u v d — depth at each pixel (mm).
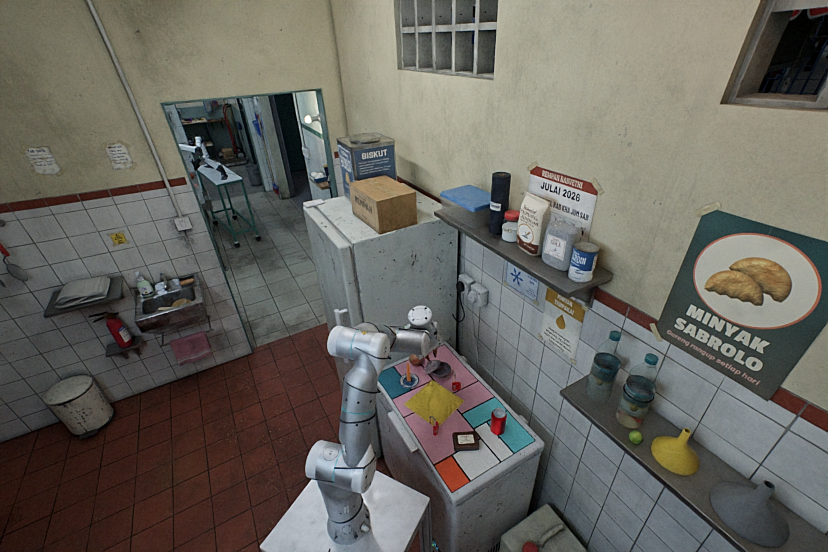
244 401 3002
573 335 1516
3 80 2034
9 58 2012
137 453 2660
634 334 1271
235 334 3299
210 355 3271
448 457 1645
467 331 2268
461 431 1750
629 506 1533
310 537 1403
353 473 1170
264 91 2599
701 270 1029
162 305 2789
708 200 968
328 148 3003
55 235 2404
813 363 890
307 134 4021
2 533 2289
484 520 1737
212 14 2299
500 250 1426
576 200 1312
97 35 2115
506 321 1890
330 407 2927
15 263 2376
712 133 920
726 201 936
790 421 965
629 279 1226
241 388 3115
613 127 1124
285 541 1395
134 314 2827
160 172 2515
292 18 2497
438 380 2012
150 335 2950
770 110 824
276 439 2708
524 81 1355
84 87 2177
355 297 1835
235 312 3209
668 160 1020
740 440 1081
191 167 6302
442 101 1808
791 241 855
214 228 5775
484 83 1531
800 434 956
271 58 2536
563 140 1287
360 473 1166
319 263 2149
